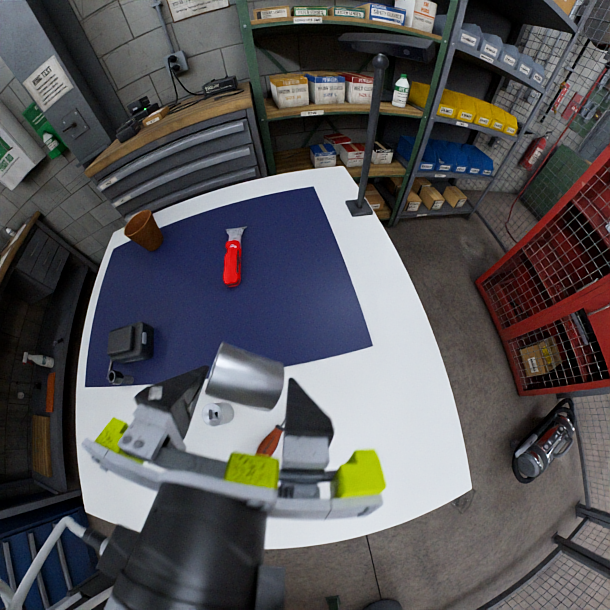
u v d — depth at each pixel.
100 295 0.452
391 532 0.616
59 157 0.580
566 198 0.407
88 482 0.224
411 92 0.728
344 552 0.584
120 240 0.553
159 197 0.654
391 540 0.591
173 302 0.420
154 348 0.375
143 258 0.492
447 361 1.009
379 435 0.291
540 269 0.678
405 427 0.291
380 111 0.657
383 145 0.981
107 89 0.447
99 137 0.509
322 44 0.577
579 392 0.581
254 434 0.304
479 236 1.400
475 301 1.151
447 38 0.309
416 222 1.472
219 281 0.435
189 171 0.580
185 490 0.051
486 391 0.895
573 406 0.573
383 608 0.326
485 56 0.329
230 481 0.059
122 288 0.453
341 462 0.276
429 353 0.343
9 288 0.668
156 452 0.069
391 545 0.574
